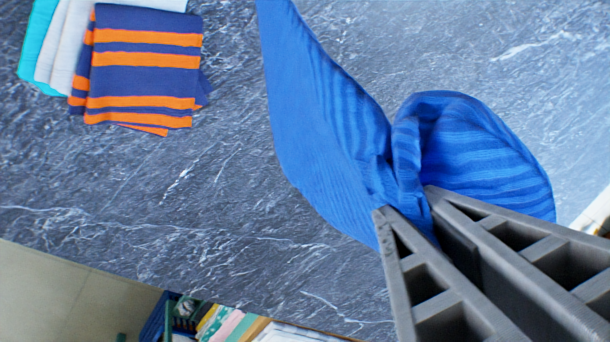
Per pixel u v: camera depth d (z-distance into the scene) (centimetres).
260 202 65.0
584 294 6.2
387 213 9.9
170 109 53.3
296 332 99.6
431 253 8.2
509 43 58.6
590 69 63.7
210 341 155.8
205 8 48.7
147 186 59.8
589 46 61.4
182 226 64.6
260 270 72.6
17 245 166.3
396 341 92.4
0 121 50.4
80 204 59.1
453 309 7.0
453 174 10.4
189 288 71.8
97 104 49.1
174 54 49.1
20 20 44.8
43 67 46.4
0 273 172.0
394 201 10.0
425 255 8.2
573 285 7.7
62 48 45.3
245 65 53.4
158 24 45.9
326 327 84.6
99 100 48.8
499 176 10.0
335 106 12.6
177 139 56.9
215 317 158.8
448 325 7.1
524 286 7.0
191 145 57.8
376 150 10.8
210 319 159.3
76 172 56.4
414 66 57.9
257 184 63.2
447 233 9.1
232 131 57.9
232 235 67.4
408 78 58.7
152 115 53.3
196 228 65.3
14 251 167.5
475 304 6.8
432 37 56.1
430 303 7.2
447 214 9.1
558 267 7.4
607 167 76.6
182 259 68.1
